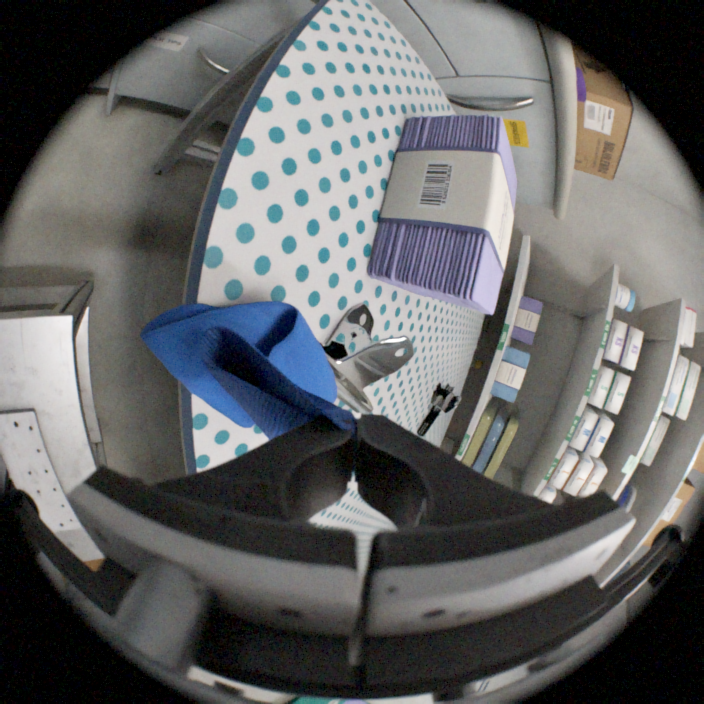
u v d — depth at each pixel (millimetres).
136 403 624
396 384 334
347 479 76
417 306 309
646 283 615
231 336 98
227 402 132
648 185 447
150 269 557
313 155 128
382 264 200
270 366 86
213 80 247
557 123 213
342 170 150
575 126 188
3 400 84
